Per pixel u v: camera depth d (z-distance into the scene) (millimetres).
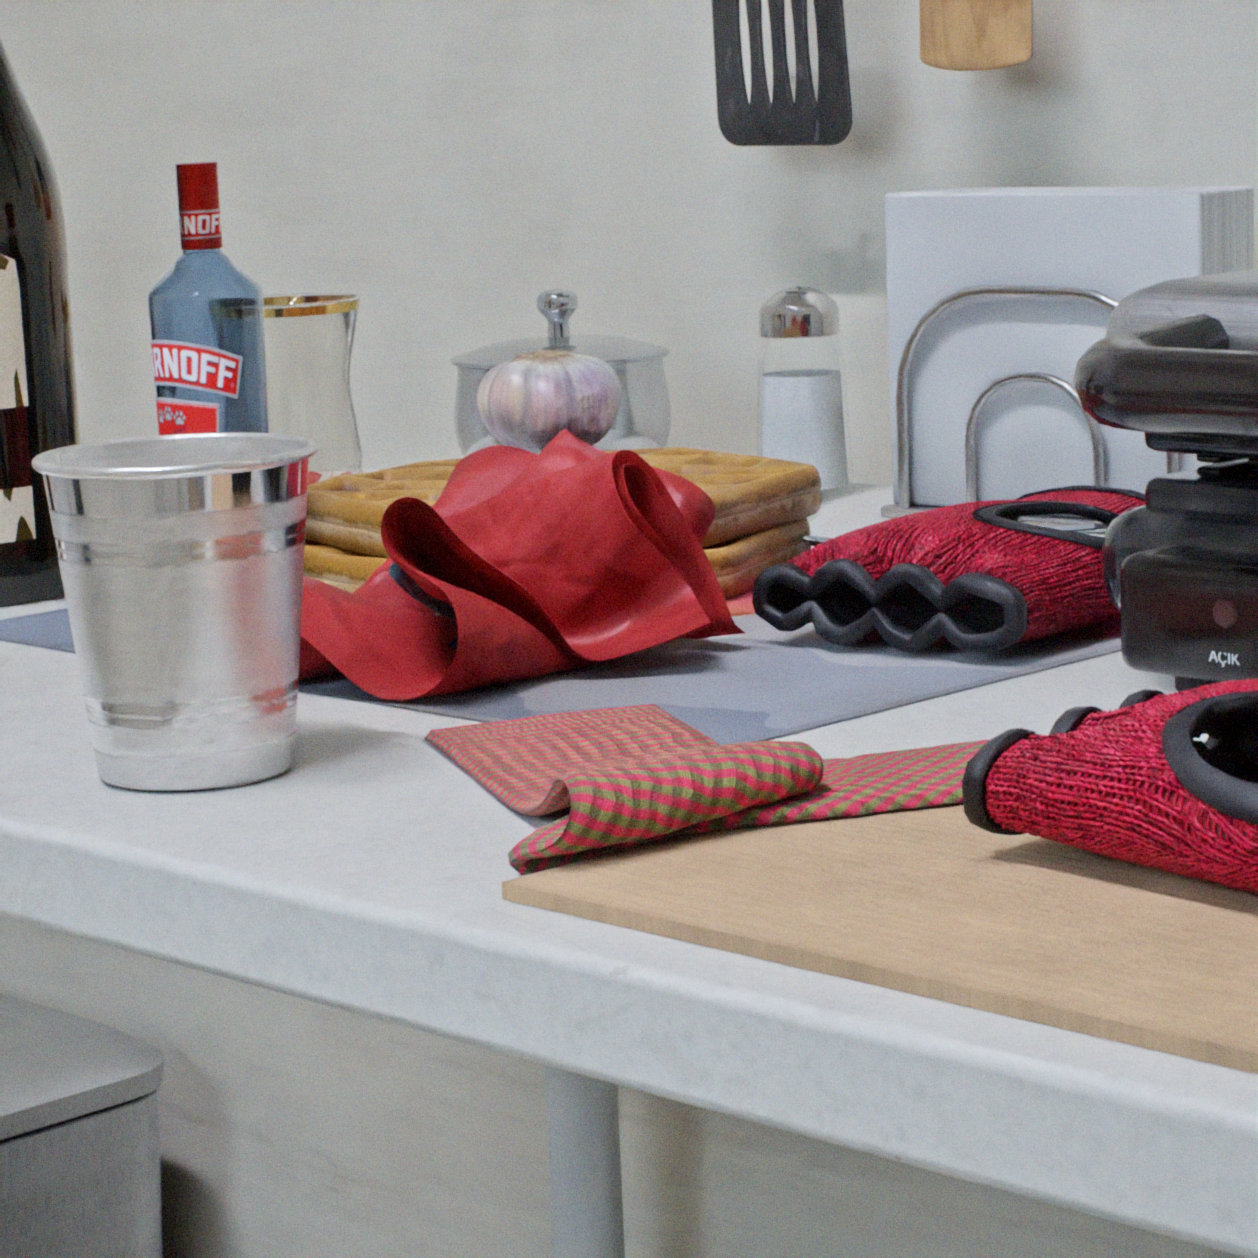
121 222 1847
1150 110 1341
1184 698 757
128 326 1857
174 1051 1934
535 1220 1724
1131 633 926
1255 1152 591
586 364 1337
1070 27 1363
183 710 879
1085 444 1273
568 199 1589
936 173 1425
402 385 1697
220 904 802
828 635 1039
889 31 1431
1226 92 1313
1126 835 725
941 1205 1516
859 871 757
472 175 1635
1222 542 928
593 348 1433
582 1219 1554
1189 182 1332
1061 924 705
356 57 1684
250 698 885
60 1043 1826
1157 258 1238
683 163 1531
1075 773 738
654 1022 698
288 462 877
